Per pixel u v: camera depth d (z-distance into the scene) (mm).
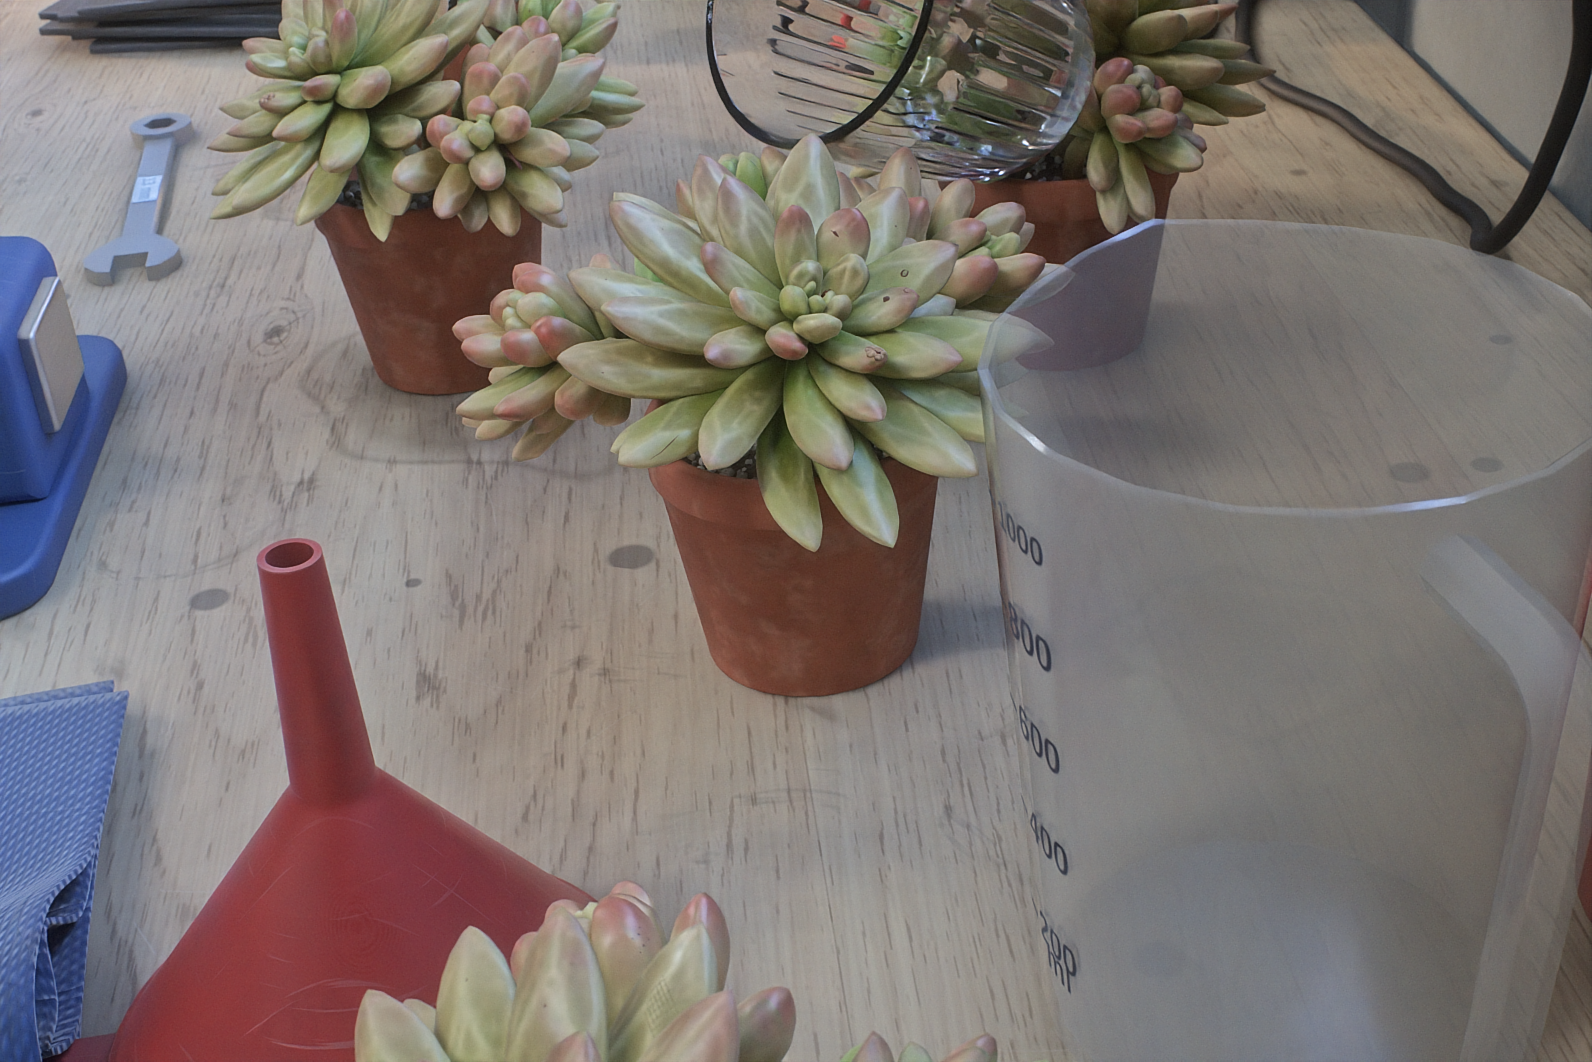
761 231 526
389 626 621
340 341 784
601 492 678
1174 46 663
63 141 984
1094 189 680
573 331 534
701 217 537
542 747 567
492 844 464
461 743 571
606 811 542
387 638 616
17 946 467
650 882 518
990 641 593
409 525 669
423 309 719
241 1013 431
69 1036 472
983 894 505
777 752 557
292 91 696
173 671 609
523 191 670
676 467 544
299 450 716
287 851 431
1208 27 659
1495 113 877
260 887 433
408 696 591
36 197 927
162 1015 449
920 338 520
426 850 438
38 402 670
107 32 1084
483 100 669
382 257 709
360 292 725
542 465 695
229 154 954
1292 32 988
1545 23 818
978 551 632
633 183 892
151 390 761
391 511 677
